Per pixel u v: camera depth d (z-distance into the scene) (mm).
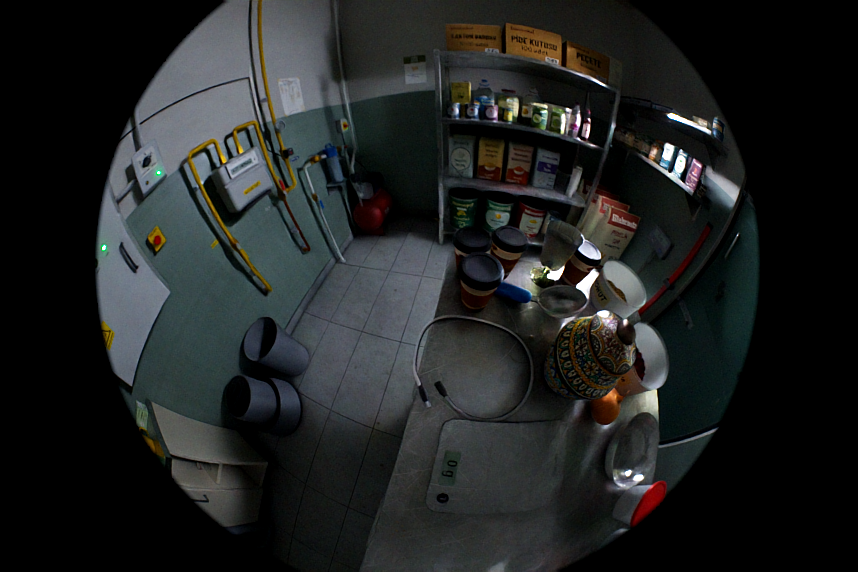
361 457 688
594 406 185
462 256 384
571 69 543
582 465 135
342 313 1385
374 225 1872
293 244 1234
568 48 455
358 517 380
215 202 569
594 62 438
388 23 752
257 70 435
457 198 1543
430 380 297
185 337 399
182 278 417
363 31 809
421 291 1507
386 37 872
